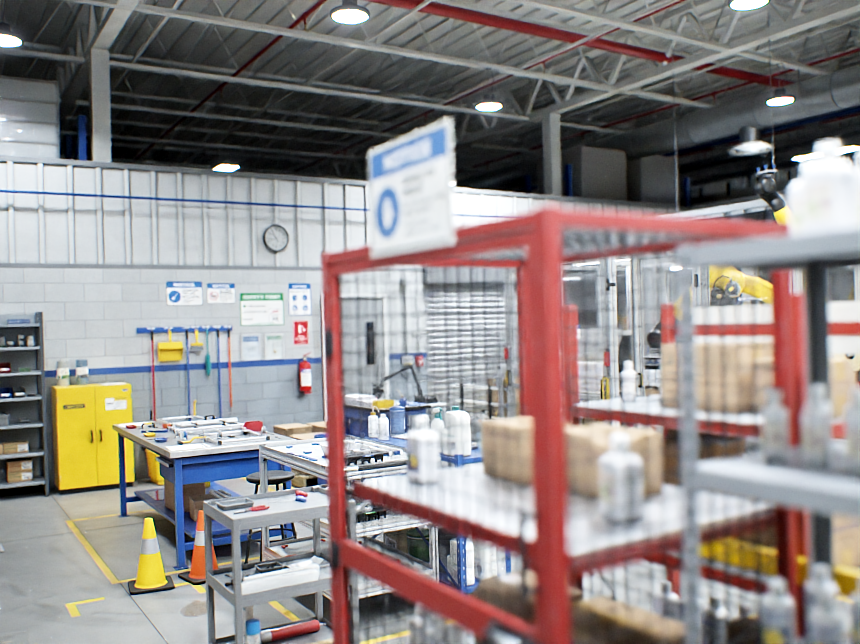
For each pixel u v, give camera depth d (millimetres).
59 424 8465
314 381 10445
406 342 11123
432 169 1828
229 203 9776
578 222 1548
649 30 9388
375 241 2066
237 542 3463
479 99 14778
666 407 2614
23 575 5674
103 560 6018
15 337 8610
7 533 6890
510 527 1783
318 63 12796
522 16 10839
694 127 12514
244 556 6051
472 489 2202
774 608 1620
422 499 2093
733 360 2411
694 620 1597
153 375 9319
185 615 4814
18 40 7705
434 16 10957
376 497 2229
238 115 15786
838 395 2224
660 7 8825
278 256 10208
